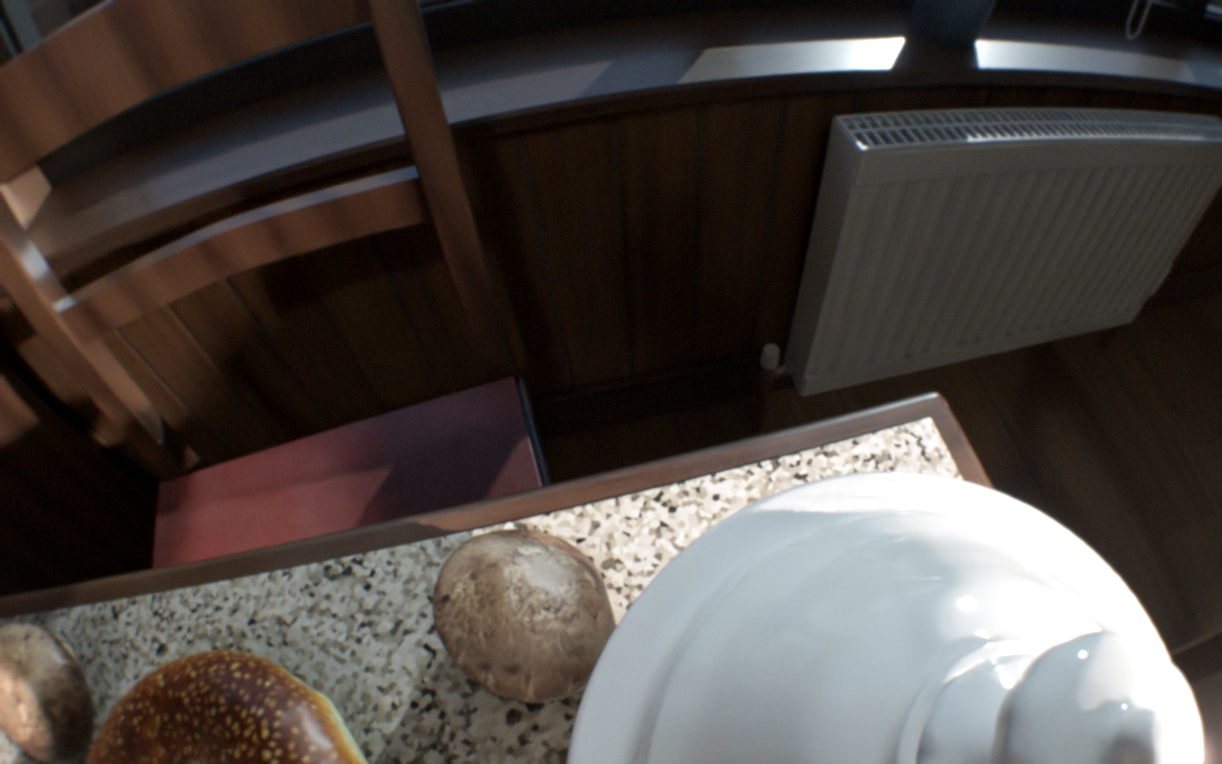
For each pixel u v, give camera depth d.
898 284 0.787
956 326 0.898
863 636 0.072
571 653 0.140
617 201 0.727
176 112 0.612
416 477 0.516
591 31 0.676
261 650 0.168
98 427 0.777
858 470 0.197
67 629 0.167
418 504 0.502
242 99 0.634
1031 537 0.103
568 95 0.588
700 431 1.075
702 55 0.631
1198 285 1.179
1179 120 0.683
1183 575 0.875
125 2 0.265
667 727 0.083
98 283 0.390
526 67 0.629
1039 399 1.088
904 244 0.718
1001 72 0.637
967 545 0.090
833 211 0.690
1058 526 0.105
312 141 0.575
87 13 0.259
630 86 0.594
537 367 0.935
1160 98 0.722
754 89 0.611
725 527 0.108
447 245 0.467
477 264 0.489
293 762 0.125
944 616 0.071
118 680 0.158
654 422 1.087
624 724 0.090
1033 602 0.071
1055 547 0.102
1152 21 0.772
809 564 0.093
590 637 0.144
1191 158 0.675
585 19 0.681
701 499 0.193
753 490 0.195
